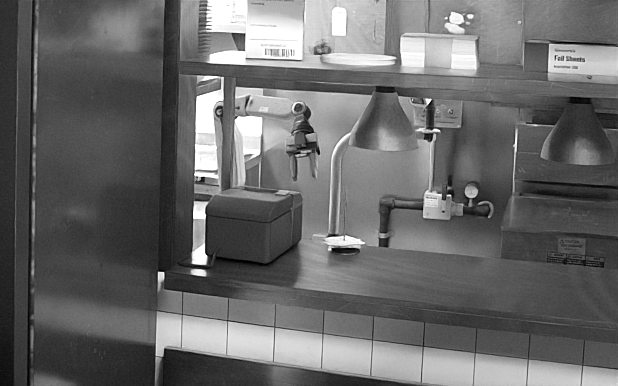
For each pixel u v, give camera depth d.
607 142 2.218
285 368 2.285
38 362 1.846
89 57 2.005
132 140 2.212
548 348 2.120
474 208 5.121
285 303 2.262
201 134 5.661
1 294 1.771
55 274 1.899
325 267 2.413
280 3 2.460
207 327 2.391
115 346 2.163
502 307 2.120
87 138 2.008
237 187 2.629
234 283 2.303
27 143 1.788
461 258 2.496
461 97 2.515
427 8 5.220
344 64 2.402
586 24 4.979
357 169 5.400
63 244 1.926
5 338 1.769
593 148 2.192
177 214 2.425
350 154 5.412
